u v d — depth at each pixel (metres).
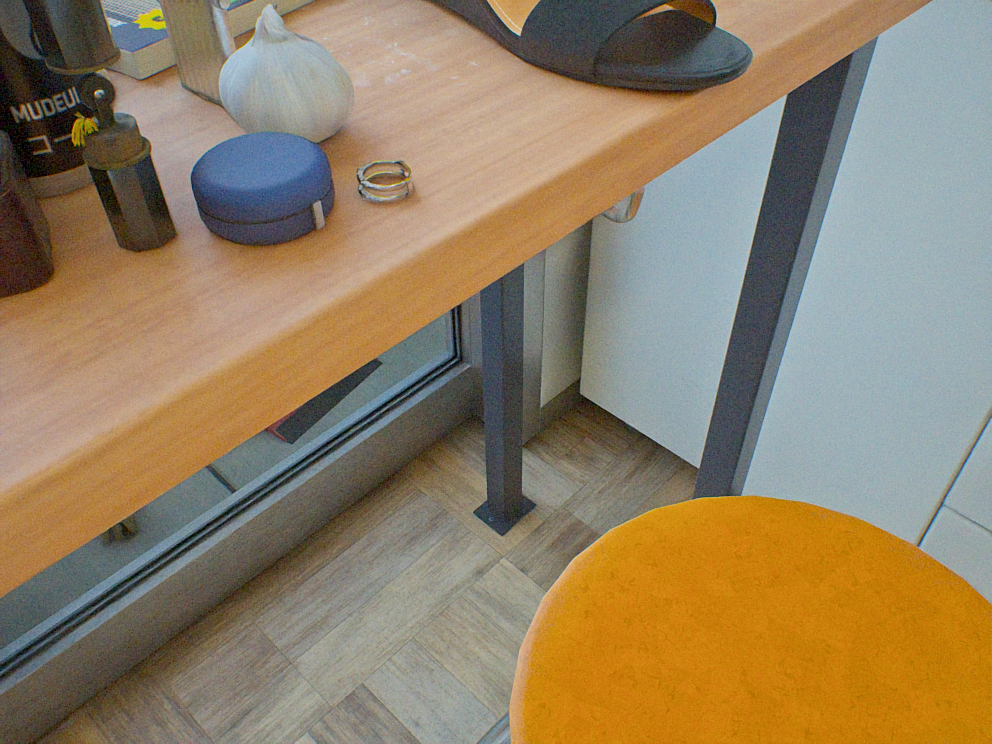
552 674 0.470
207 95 0.378
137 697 1.116
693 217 1.045
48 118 0.301
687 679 0.464
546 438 1.438
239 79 0.318
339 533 1.302
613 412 1.371
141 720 1.094
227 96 0.328
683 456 1.302
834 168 0.647
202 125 0.364
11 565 0.232
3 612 1.210
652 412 1.300
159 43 0.396
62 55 0.247
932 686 0.459
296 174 0.290
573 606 0.500
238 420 0.268
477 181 0.328
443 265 0.306
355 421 1.299
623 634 0.484
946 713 0.449
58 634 1.045
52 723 1.083
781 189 0.657
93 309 0.274
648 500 1.341
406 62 0.408
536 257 1.178
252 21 0.436
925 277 0.870
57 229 0.308
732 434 0.840
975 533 0.991
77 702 1.098
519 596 1.219
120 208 0.283
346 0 0.467
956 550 1.023
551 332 1.311
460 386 1.403
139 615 1.104
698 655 0.474
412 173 0.333
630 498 1.344
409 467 1.395
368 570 1.253
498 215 0.316
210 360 0.256
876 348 0.956
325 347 0.282
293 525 1.253
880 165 0.843
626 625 0.488
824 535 0.532
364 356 0.299
